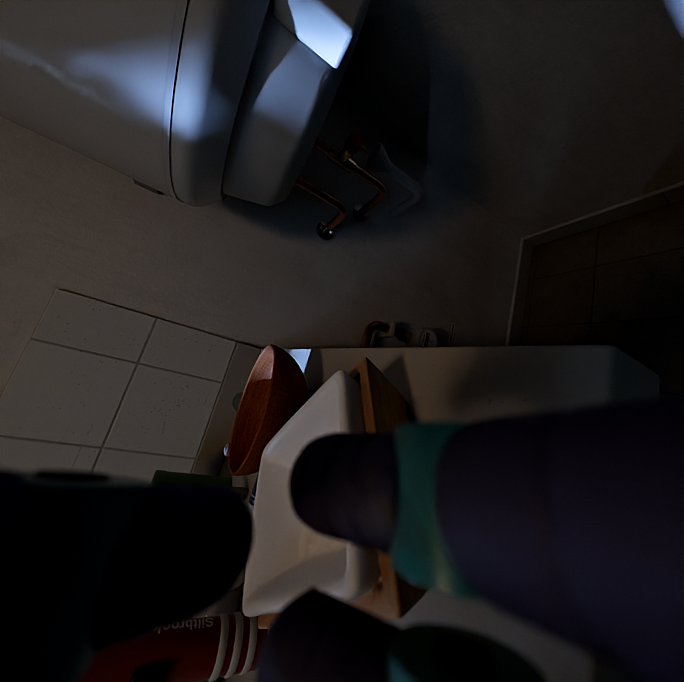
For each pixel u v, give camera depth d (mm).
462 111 739
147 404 525
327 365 280
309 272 704
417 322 860
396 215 822
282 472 194
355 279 766
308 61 303
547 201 943
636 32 525
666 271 787
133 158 334
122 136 306
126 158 337
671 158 717
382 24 610
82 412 482
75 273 496
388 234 829
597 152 750
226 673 168
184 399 554
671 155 710
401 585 89
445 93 708
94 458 486
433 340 759
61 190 494
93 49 244
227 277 613
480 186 956
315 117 340
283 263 674
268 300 651
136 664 150
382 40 637
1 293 452
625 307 840
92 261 508
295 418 170
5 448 438
